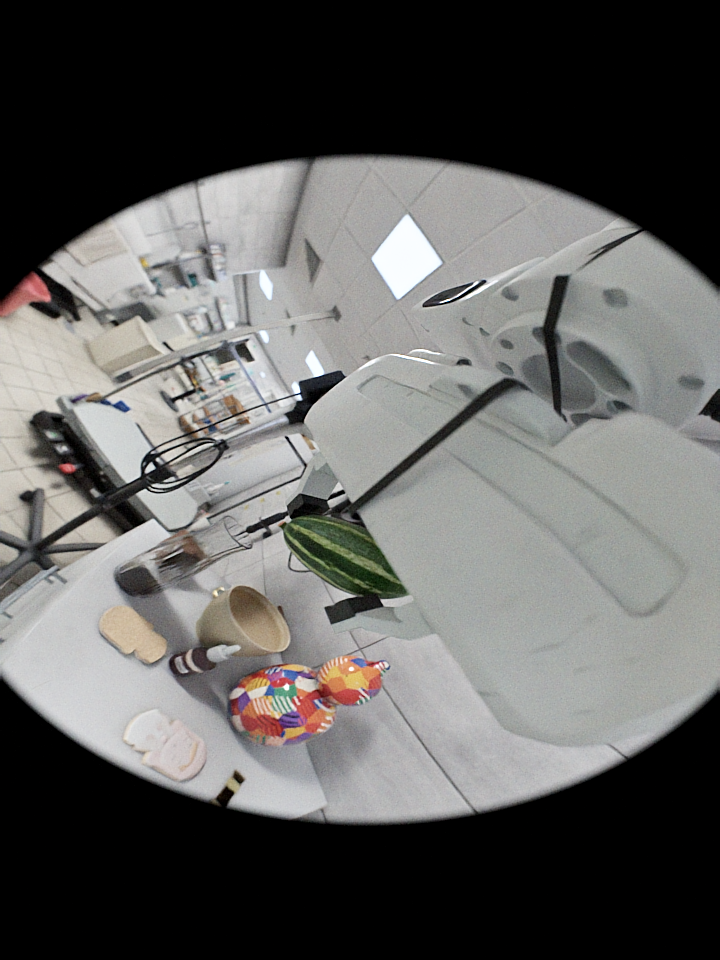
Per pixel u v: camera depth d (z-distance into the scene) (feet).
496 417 0.182
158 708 0.350
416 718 0.676
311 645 1.350
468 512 0.172
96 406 2.543
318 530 0.333
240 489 8.099
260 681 0.651
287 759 0.439
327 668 0.741
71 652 0.288
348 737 0.625
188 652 0.605
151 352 4.682
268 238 3.982
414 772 0.385
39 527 1.297
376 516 0.229
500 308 0.164
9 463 1.297
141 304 4.906
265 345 17.584
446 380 0.187
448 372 0.185
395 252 2.960
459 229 1.787
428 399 0.254
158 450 5.989
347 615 0.237
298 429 2.126
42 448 1.883
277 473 8.474
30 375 1.676
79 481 2.383
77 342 2.957
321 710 0.575
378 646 1.220
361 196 1.828
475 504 0.170
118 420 3.122
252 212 2.541
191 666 0.552
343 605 0.247
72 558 1.756
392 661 1.079
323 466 0.373
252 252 4.515
